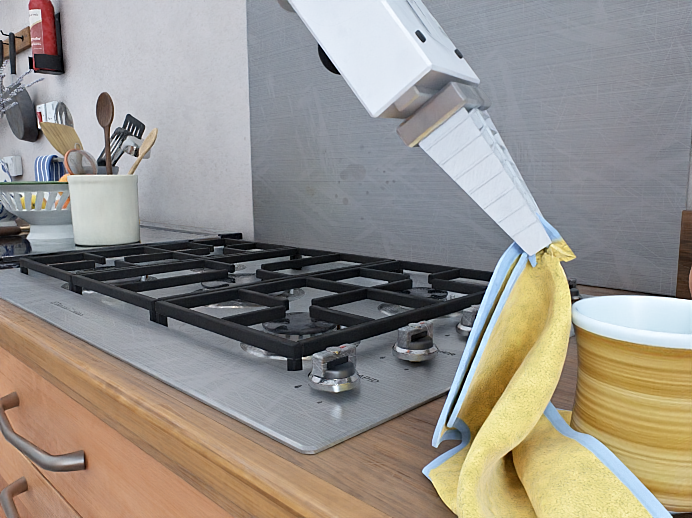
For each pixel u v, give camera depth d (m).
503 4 0.843
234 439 0.347
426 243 0.993
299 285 0.750
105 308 0.678
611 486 0.235
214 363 0.475
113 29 1.768
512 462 0.307
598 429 0.263
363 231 1.097
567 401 0.398
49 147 2.285
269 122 1.265
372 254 1.087
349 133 1.095
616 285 0.772
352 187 1.105
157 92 1.615
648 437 0.247
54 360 0.527
